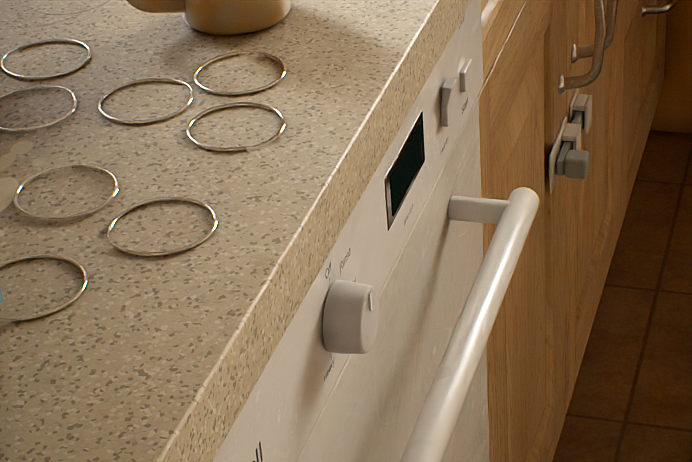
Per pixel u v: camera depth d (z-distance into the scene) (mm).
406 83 899
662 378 2102
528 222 1112
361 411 966
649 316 2223
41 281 718
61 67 908
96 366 659
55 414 634
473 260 1239
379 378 999
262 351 706
